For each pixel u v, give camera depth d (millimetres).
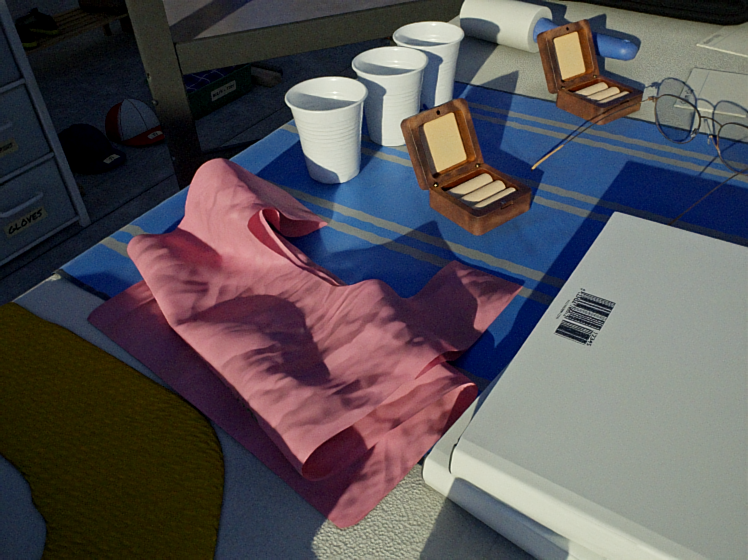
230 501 367
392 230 550
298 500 365
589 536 296
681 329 376
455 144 582
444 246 530
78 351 458
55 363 450
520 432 329
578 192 577
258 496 368
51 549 348
